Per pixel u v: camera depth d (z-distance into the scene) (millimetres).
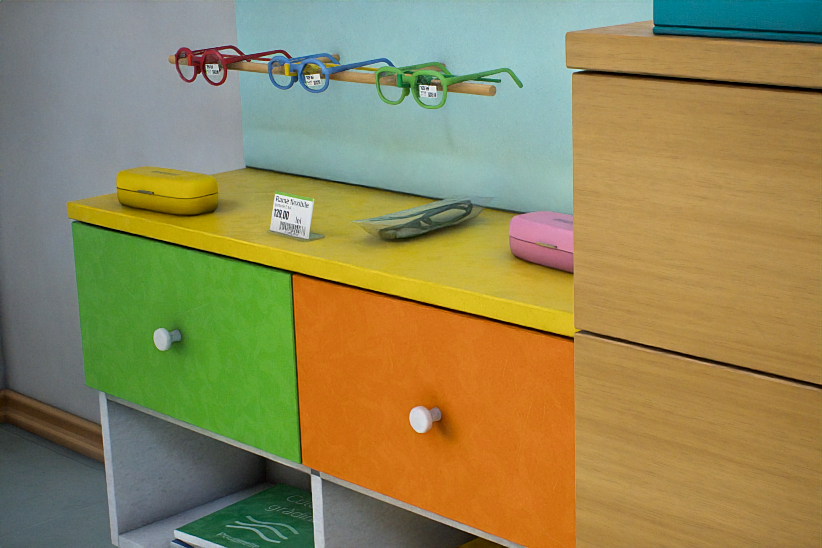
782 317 1125
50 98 2571
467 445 1567
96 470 2615
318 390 1722
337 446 1718
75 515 2431
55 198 2621
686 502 1223
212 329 1844
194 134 2306
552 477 1491
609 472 1274
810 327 1110
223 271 1806
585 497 1299
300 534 2029
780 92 1090
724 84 1125
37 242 2691
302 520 2073
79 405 2697
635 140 1189
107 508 2454
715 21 1130
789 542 1160
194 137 2307
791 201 1101
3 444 2752
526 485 1518
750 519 1181
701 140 1146
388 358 1628
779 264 1118
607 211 1222
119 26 2390
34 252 2705
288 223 1774
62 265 2647
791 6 1084
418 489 1634
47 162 2617
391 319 1613
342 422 1703
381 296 1618
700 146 1147
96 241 1989
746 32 1114
